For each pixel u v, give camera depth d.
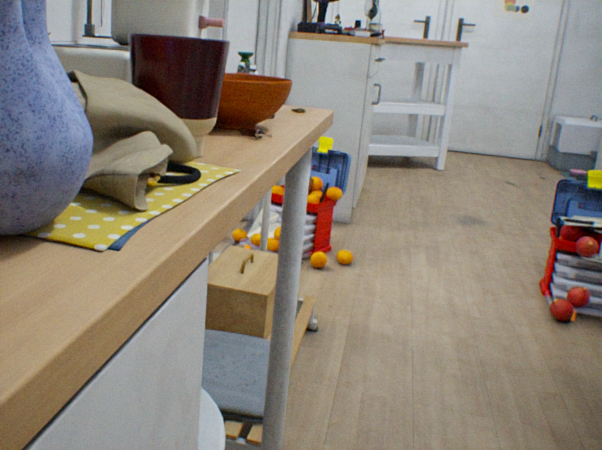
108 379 0.231
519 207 3.548
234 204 0.380
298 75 2.906
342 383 1.585
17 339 0.191
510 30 5.018
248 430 1.369
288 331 0.944
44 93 0.252
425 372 1.665
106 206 0.333
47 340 0.192
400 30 5.254
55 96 0.258
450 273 2.420
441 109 4.372
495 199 3.703
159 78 0.449
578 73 4.975
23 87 0.245
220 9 1.796
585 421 1.479
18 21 0.245
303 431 1.378
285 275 0.921
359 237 2.794
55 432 0.195
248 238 2.676
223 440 0.627
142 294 0.248
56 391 0.188
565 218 2.304
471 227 3.075
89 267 0.252
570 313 2.007
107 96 0.387
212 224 0.337
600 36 4.871
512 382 1.640
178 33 0.773
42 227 0.291
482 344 1.846
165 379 0.298
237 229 2.611
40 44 0.284
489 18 5.041
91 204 0.335
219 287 1.534
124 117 0.386
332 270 2.368
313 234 2.646
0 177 0.242
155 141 0.378
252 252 1.783
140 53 0.452
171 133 0.414
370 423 1.423
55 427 0.194
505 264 2.565
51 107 0.254
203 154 0.504
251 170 0.456
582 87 4.990
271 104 0.622
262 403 1.230
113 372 0.234
